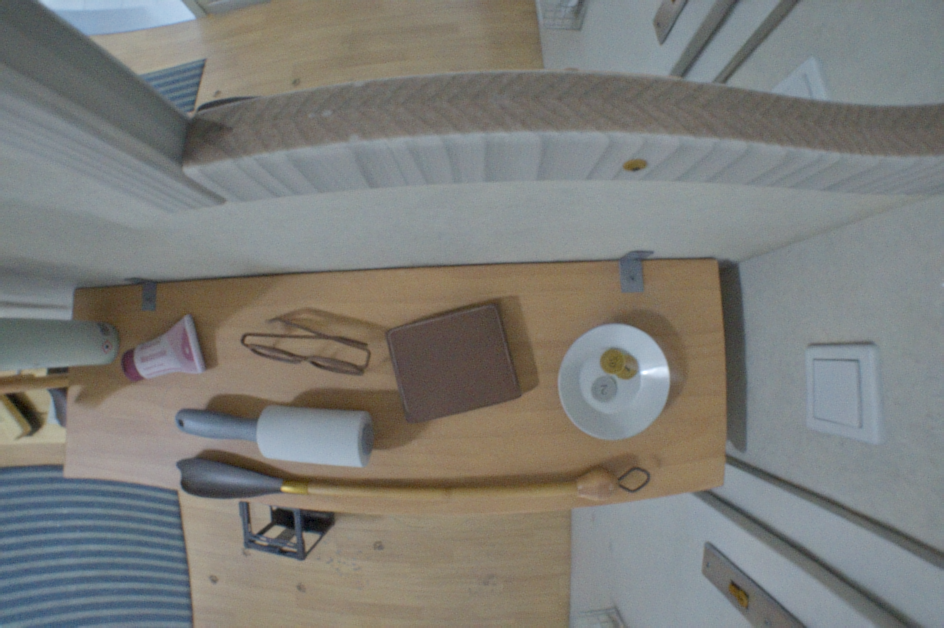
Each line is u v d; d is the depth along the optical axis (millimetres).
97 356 361
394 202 219
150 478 375
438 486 376
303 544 983
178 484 375
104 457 377
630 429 360
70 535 1236
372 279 400
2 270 296
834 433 271
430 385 370
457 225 270
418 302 397
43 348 299
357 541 1249
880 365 237
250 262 344
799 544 289
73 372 390
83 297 401
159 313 398
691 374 386
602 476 352
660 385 366
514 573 1233
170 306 398
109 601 1206
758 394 400
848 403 256
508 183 199
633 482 374
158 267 332
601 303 395
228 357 392
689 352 388
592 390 375
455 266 401
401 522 1258
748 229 289
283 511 1240
